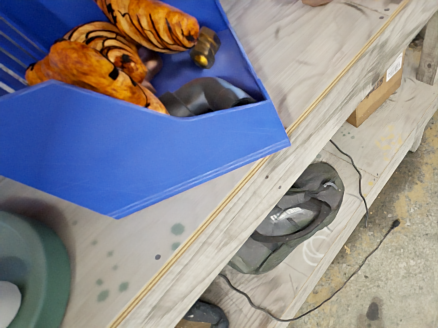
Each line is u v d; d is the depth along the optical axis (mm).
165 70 360
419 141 1469
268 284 801
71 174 224
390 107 1045
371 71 452
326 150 979
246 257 701
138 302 269
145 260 274
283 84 362
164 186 283
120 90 205
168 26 288
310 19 412
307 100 349
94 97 185
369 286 1241
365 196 901
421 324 1171
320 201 764
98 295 262
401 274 1257
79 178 231
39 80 196
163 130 229
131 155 235
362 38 391
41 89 169
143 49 343
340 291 1238
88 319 254
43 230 273
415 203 1393
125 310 260
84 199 251
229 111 244
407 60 1140
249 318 767
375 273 1263
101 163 229
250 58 384
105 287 265
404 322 1177
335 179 870
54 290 248
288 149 360
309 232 708
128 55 277
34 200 307
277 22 412
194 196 301
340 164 953
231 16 422
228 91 275
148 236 284
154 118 217
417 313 1189
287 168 382
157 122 221
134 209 291
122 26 275
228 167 305
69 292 265
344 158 962
